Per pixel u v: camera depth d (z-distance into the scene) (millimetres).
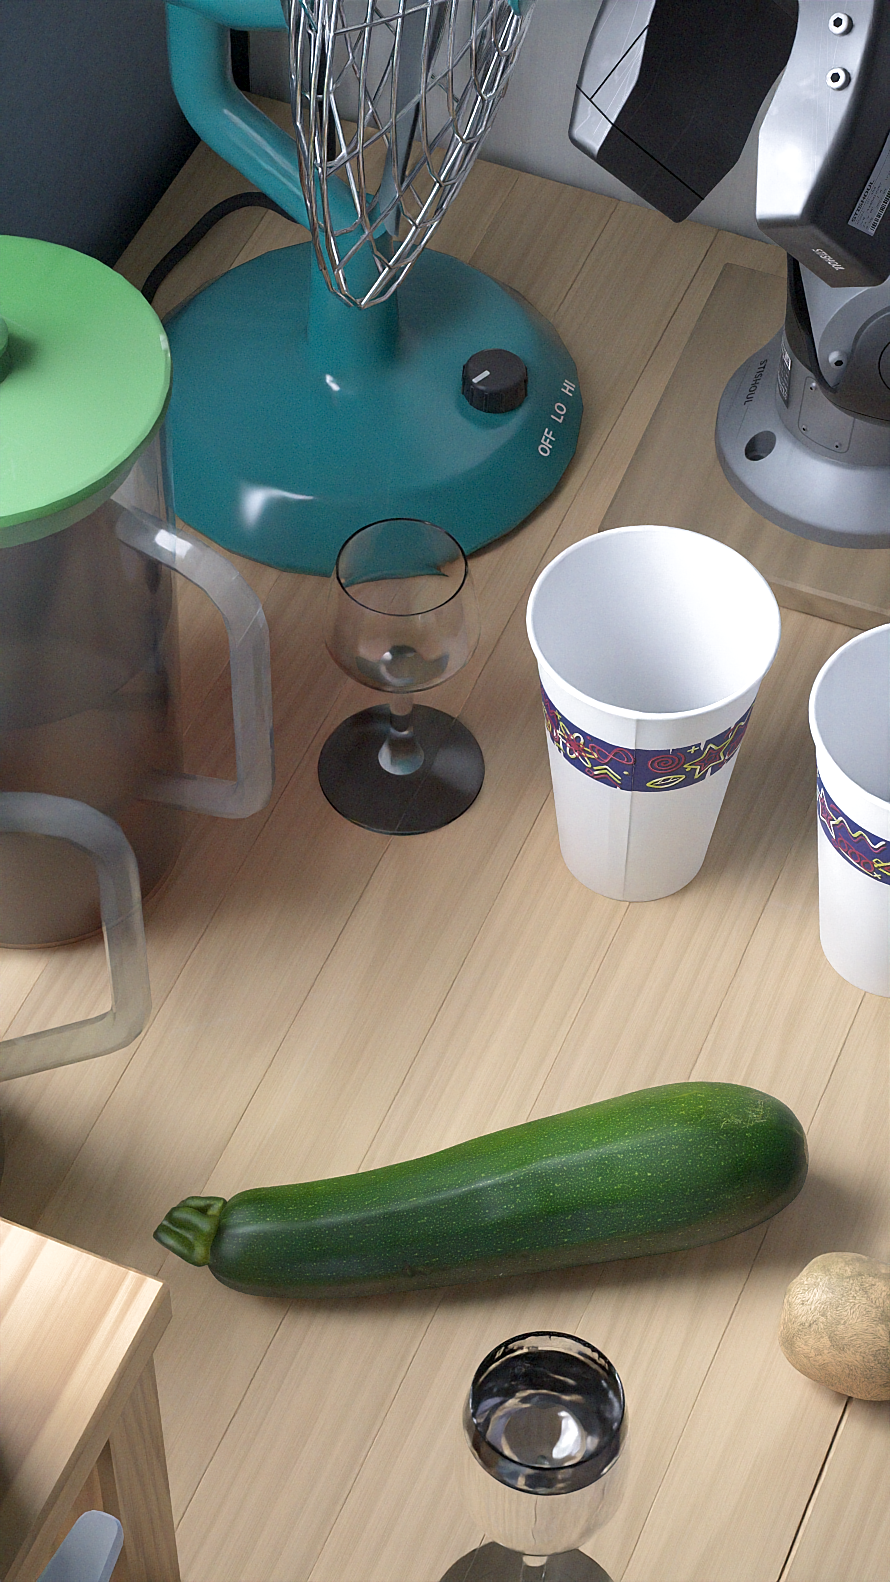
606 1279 1048
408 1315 1040
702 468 1240
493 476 1228
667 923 1132
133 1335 837
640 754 1056
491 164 1362
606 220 1343
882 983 1107
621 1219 1018
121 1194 1065
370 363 1233
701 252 1332
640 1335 1036
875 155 939
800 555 1214
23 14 1212
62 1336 836
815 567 1211
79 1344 835
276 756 1174
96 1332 837
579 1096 1090
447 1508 1000
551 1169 1019
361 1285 1022
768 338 1282
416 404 1236
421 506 1217
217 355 1253
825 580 1207
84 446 955
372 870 1144
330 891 1138
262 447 1226
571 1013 1109
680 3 964
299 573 1225
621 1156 1018
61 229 1309
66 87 1269
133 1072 1093
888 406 1142
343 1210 1019
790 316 1189
